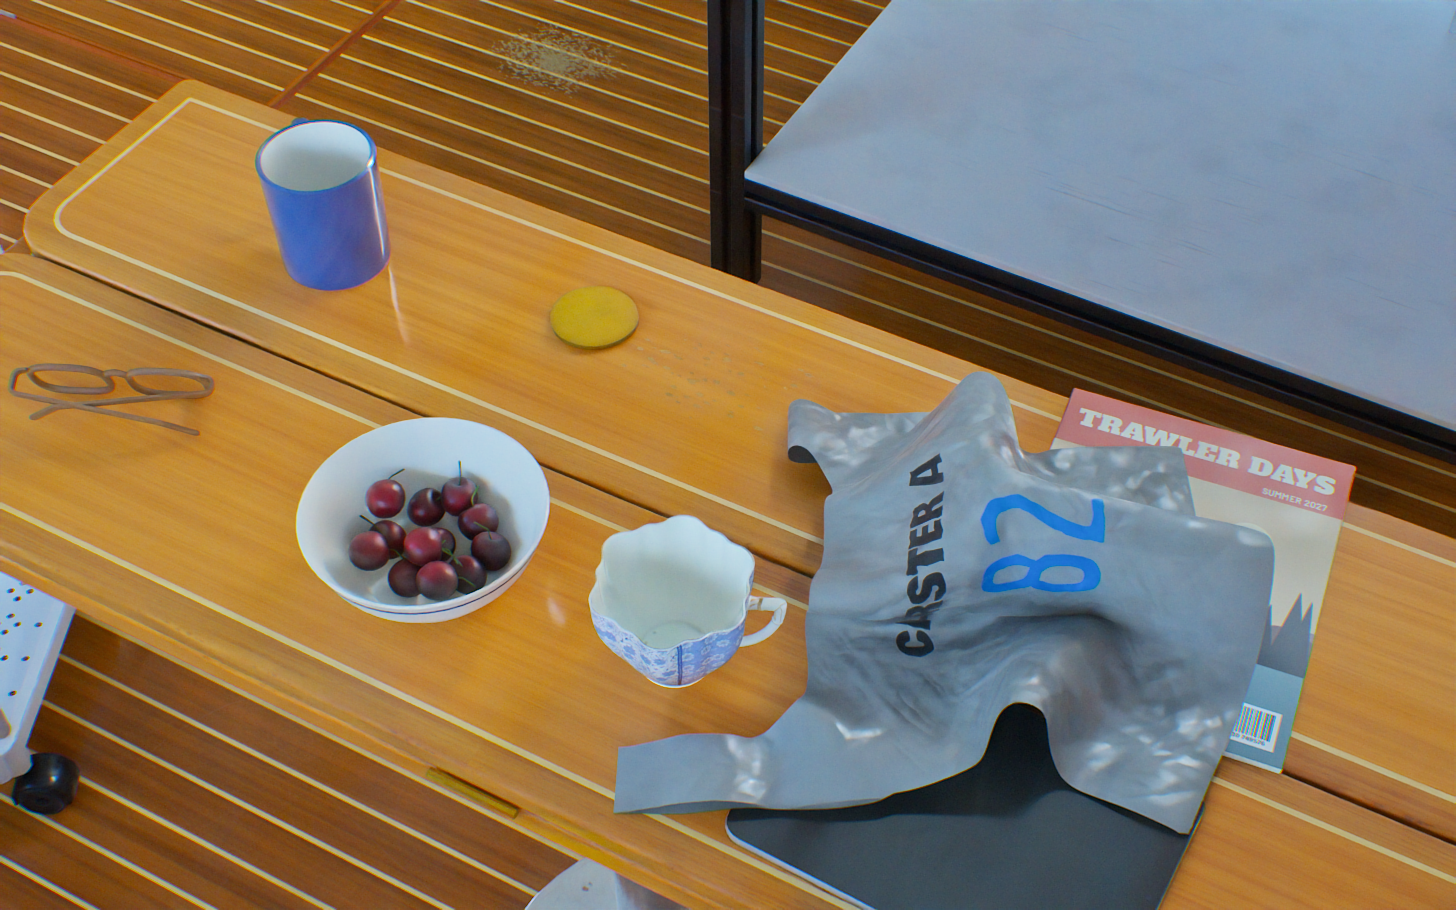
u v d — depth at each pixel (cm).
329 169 131.8
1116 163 219.2
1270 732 105.8
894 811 101.8
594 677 108.6
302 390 124.3
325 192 123.7
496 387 124.5
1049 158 219.8
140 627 113.6
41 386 122.9
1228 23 238.4
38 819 185.6
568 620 111.4
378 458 114.1
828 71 269.9
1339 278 205.9
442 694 107.8
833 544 110.3
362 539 109.5
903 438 120.2
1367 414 197.6
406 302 130.0
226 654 110.0
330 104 264.0
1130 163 219.2
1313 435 221.8
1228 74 231.1
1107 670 106.7
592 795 103.3
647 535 107.2
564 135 259.6
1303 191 216.0
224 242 134.2
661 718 106.7
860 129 223.3
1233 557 106.5
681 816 102.4
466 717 106.7
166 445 120.8
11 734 178.1
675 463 120.0
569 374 125.4
